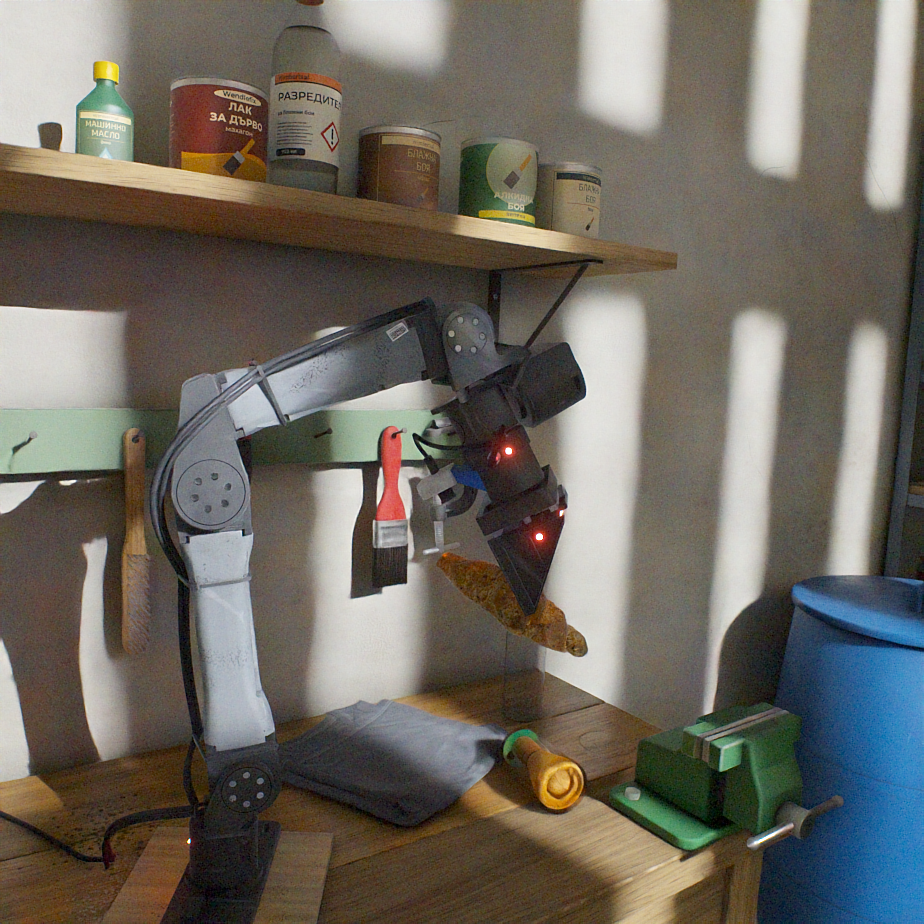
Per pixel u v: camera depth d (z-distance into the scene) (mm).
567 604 1417
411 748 1040
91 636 972
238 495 662
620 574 1483
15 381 892
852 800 1394
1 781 933
